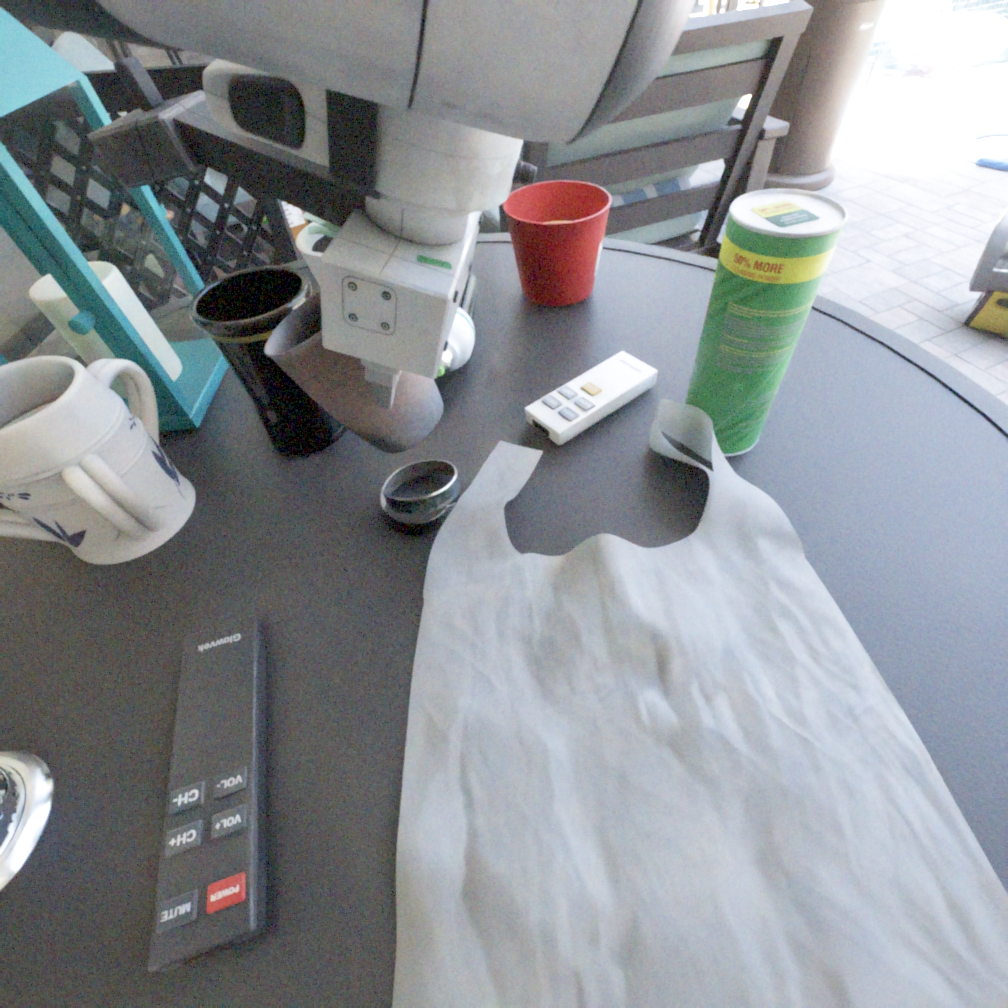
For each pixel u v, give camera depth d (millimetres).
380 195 233
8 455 309
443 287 236
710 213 1514
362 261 230
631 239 1527
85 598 375
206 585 375
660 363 510
